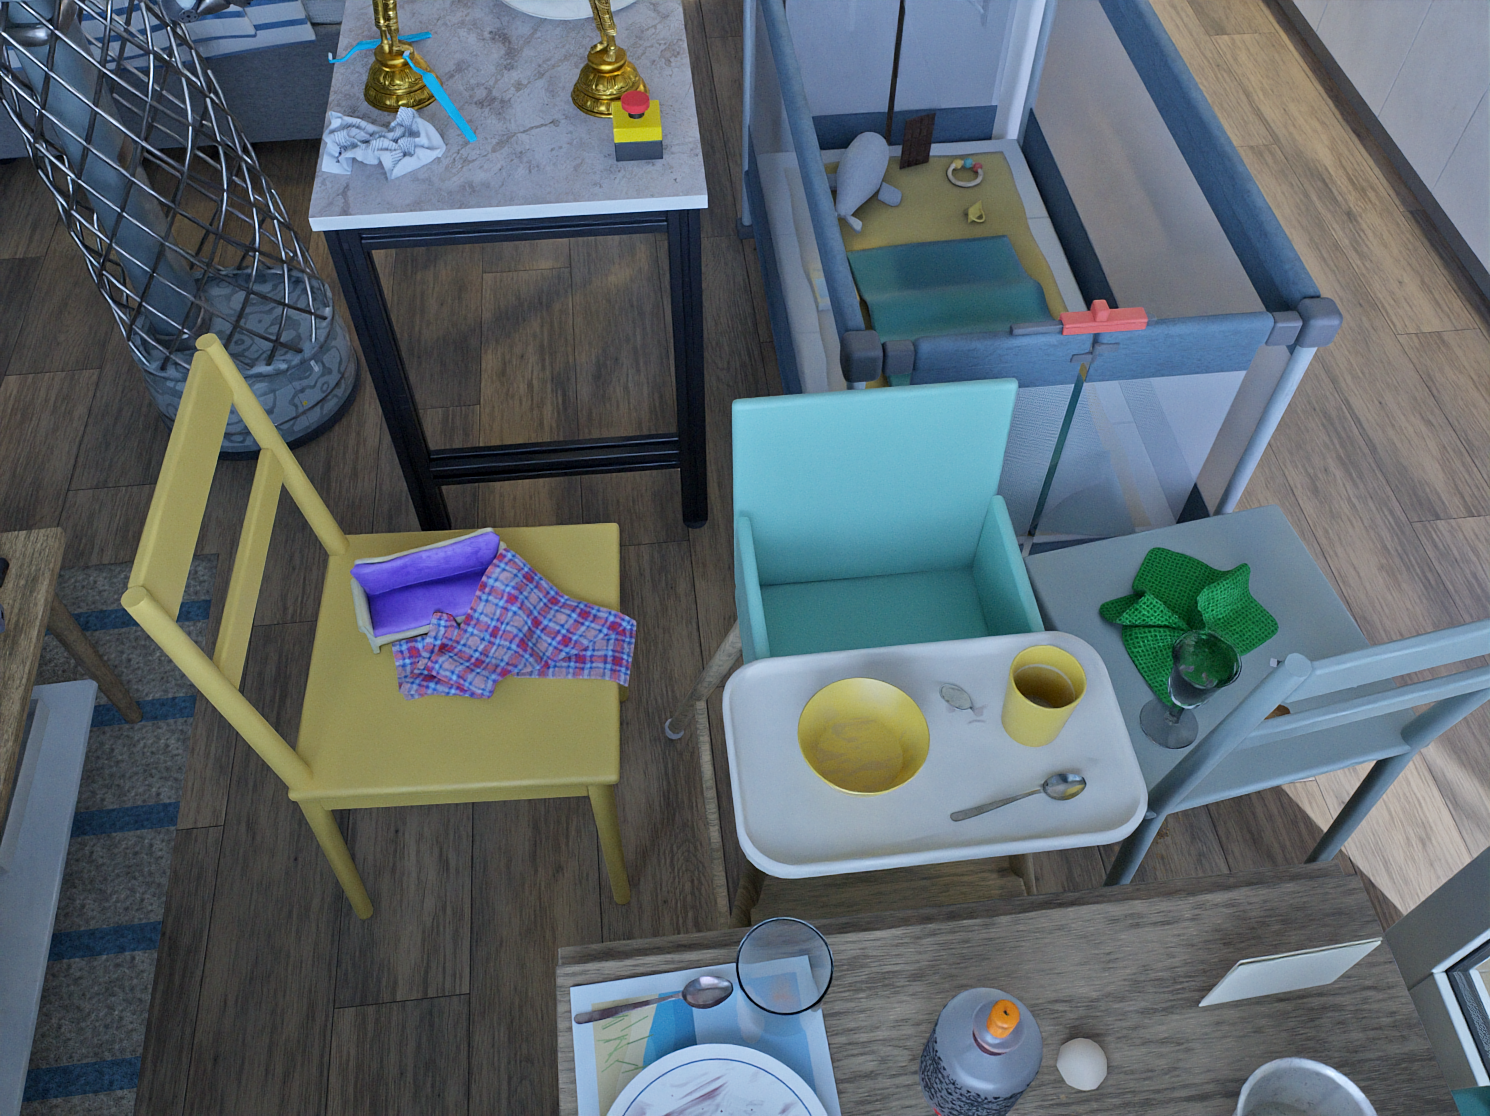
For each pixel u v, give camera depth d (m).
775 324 2.400
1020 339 1.562
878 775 1.208
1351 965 1.045
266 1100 1.717
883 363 1.569
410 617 1.609
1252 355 1.648
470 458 2.151
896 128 2.672
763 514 1.439
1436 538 2.339
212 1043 1.762
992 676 1.281
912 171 2.626
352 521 2.335
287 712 2.087
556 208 1.705
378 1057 1.754
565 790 1.576
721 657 1.676
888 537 1.495
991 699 1.265
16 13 1.816
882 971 1.088
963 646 1.289
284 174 2.969
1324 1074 0.886
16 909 1.726
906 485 1.432
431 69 1.861
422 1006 1.798
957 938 1.107
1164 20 3.430
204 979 1.817
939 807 1.192
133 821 1.961
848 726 1.240
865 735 1.234
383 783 1.518
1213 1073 1.039
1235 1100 1.026
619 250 2.813
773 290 2.415
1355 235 2.877
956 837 1.174
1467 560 2.308
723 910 1.665
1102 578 1.716
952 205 2.558
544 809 1.986
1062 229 2.528
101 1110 1.703
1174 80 1.937
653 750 2.052
